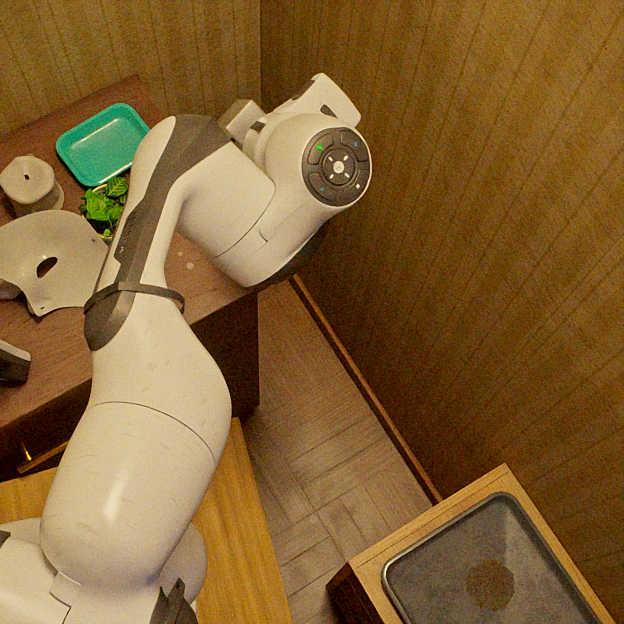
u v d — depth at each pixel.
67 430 1.439
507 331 1.226
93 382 0.722
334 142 0.808
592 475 1.219
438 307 1.412
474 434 1.565
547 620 1.409
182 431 0.673
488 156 1.034
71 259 1.284
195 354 0.717
